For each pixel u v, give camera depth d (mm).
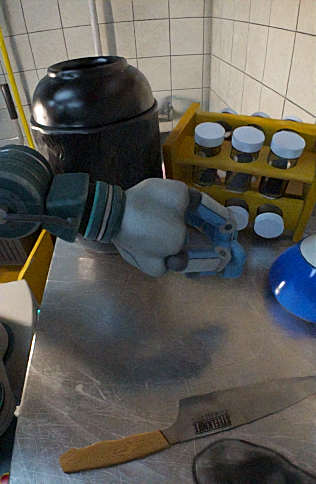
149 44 1240
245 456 280
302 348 368
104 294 453
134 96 346
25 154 259
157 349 380
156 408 324
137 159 381
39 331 407
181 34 1225
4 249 1353
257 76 847
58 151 359
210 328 399
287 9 618
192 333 395
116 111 337
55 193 258
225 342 382
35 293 1326
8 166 231
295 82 649
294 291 386
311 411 308
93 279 478
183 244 270
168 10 1158
